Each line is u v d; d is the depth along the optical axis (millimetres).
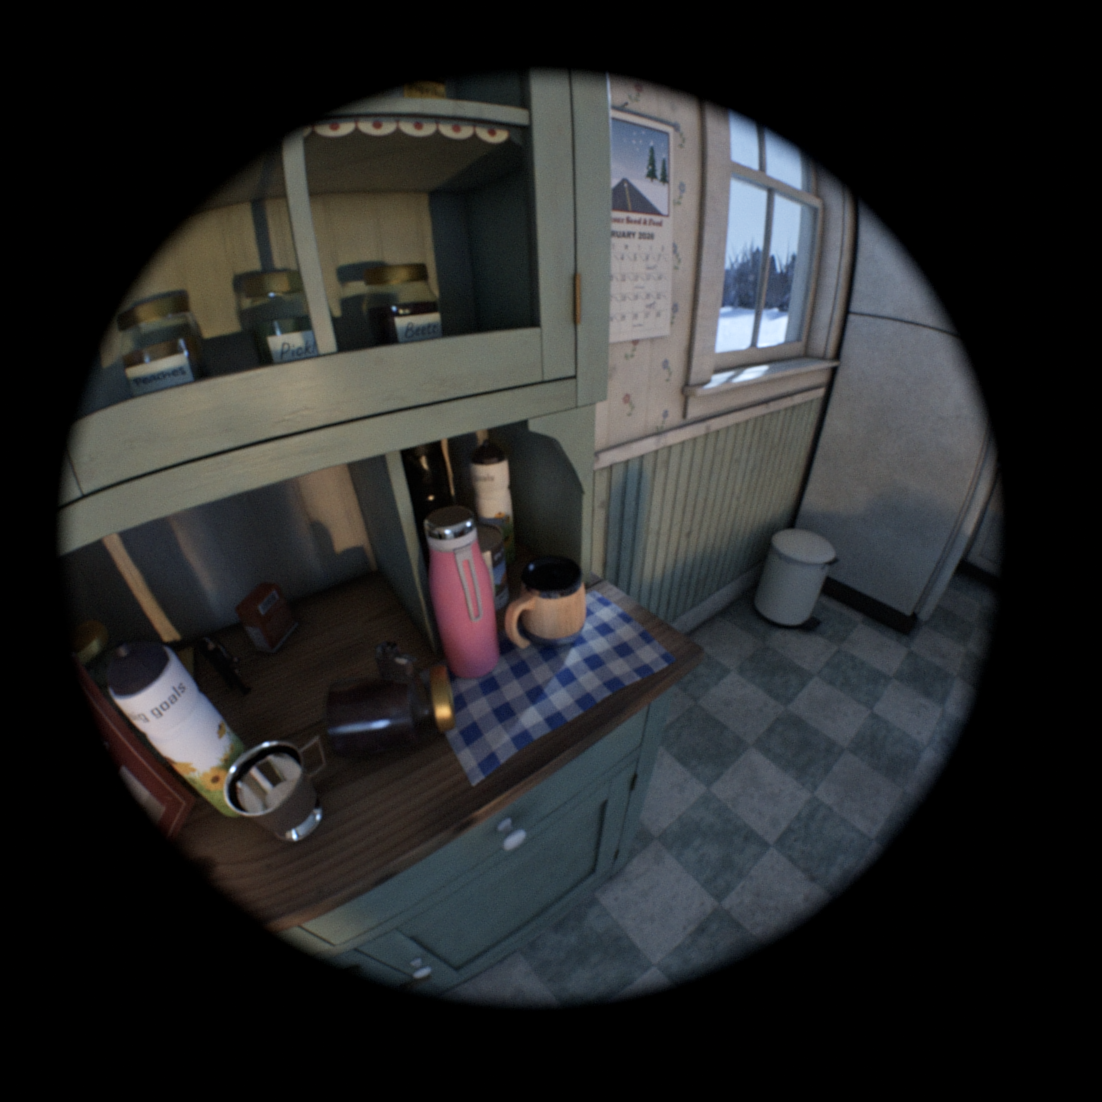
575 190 367
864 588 1696
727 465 1352
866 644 1586
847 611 1763
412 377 360
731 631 1719
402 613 635
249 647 580
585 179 366
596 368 474
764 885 916
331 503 644
